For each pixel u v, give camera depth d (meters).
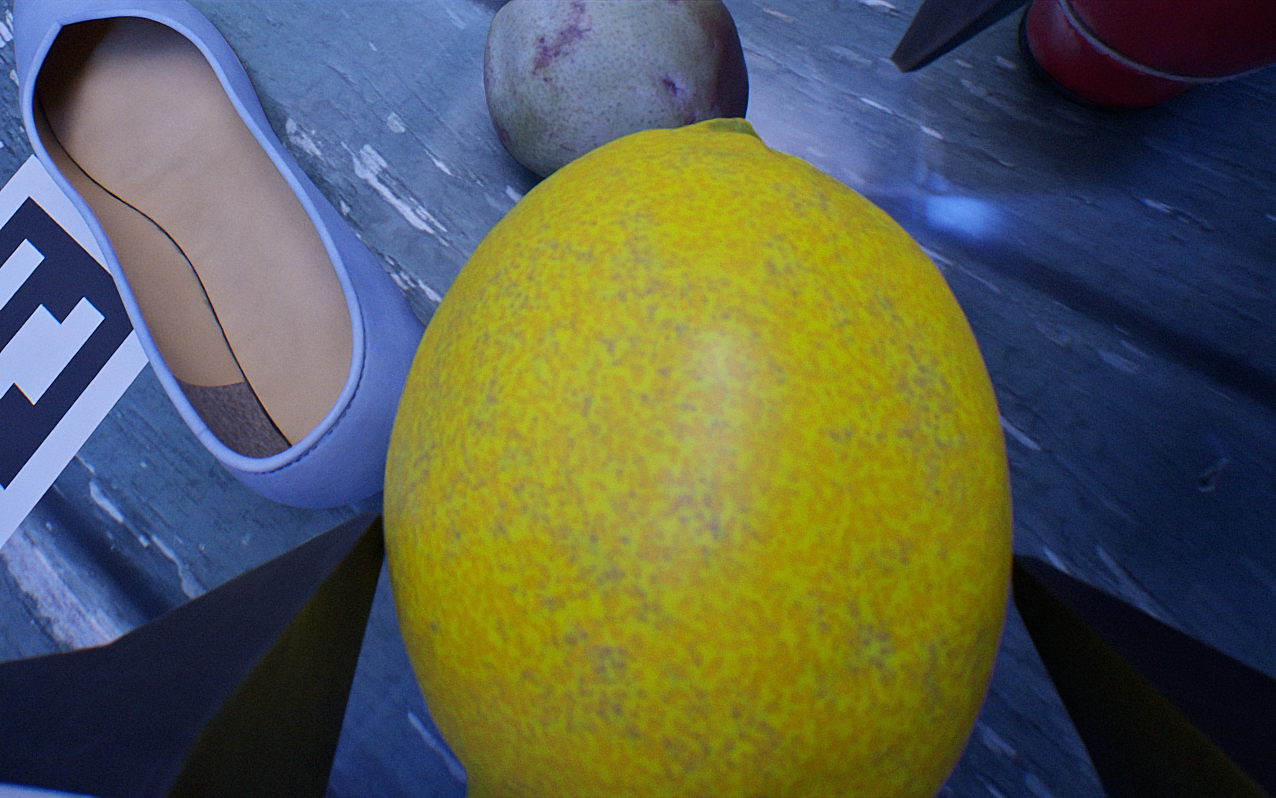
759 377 0.089
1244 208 0.233
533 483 0.093
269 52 0.330
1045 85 0.258
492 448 0.097
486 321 0.107
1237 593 0.202
